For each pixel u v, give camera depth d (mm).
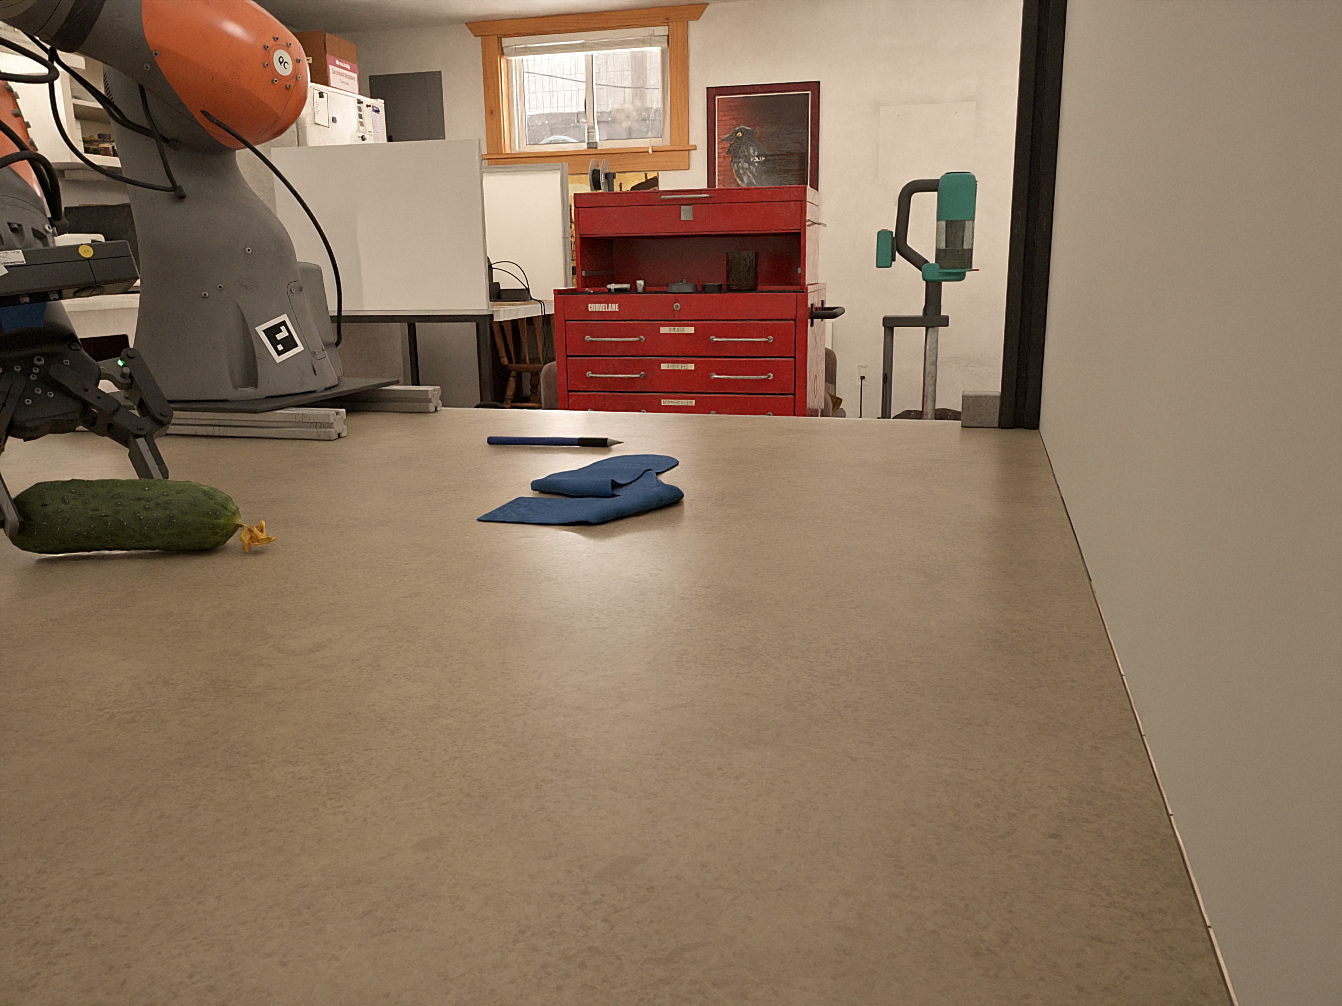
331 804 349
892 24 5037
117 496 647
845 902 291
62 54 3576
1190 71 366
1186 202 362
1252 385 264
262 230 1171
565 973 264
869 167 5212
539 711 420
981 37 4955
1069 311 800
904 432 1085
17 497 644
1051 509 742
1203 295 327
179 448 1060
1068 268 829
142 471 686
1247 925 243
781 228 2687
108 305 3489
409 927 283
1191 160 357
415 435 1117
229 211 1157
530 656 479
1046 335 1047
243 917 289
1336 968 187
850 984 258
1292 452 228
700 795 351
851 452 976
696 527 708
